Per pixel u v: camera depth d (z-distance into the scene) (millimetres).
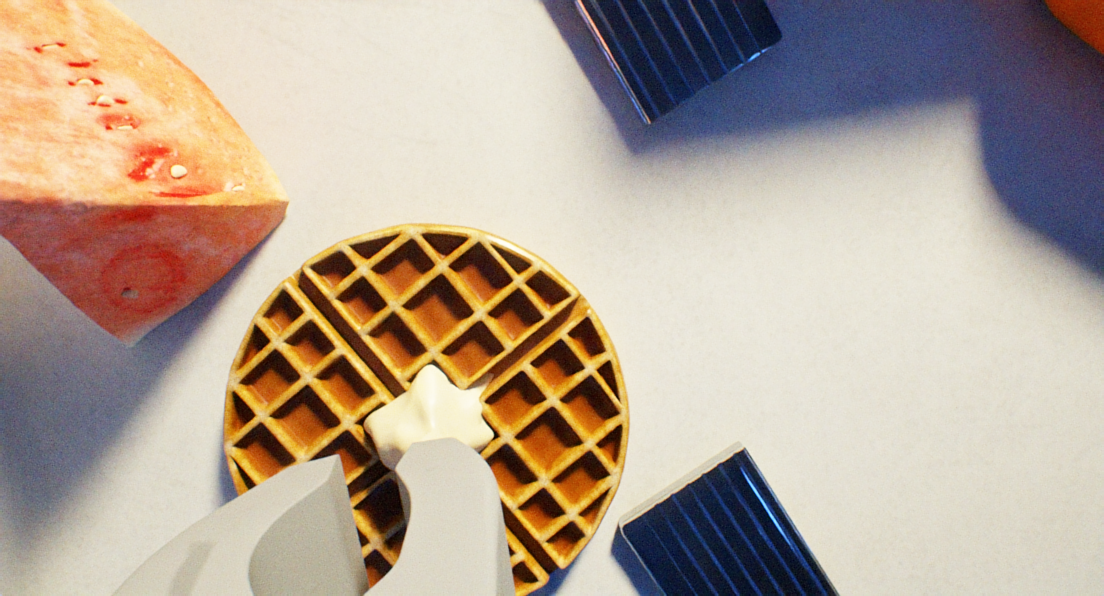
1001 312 252
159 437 247
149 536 251
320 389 230
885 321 251
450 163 239
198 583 96
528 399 238
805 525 260
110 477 248
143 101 199
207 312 242
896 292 250
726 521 249
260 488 139
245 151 227
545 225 243
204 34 231
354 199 239
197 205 202
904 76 241
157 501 250
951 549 263
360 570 160
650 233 244
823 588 254
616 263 245
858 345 252
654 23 228
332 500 138
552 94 237
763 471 257
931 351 253
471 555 94
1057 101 244
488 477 123
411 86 235
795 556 252
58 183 164
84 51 189
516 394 238
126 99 194
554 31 235
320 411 236
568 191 241
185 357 244
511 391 237
